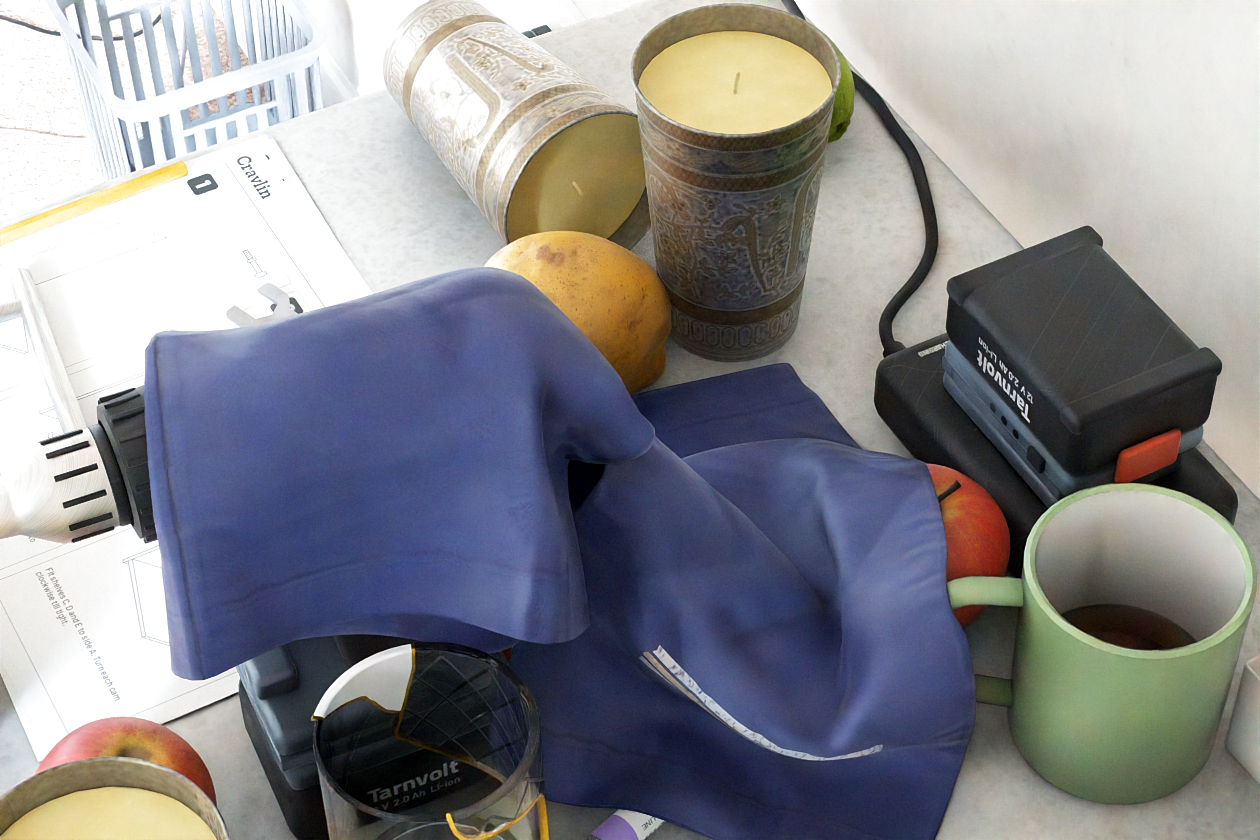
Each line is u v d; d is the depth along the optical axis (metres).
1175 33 1.094
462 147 1.176
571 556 0.912
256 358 0.847
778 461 1.053
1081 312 1.031
